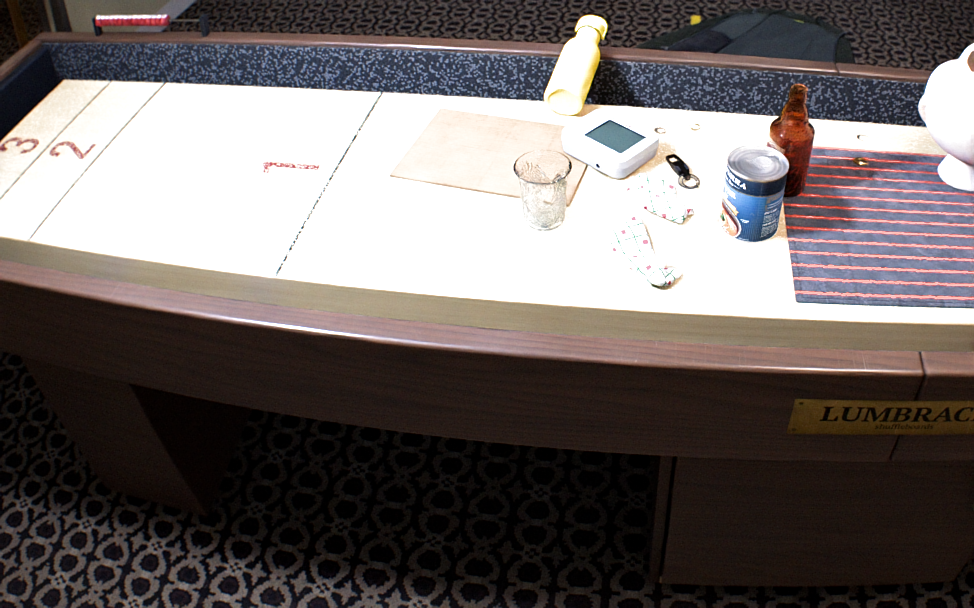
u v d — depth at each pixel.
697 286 1.093
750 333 1.072
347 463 1.600
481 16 3.439
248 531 1.419
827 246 1.174
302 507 1.491
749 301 1.075
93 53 1.512
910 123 1.581
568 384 0.935
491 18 3.427
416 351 0.912
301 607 1.302
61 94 1.396
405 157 1.286
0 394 1.554
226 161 1.250
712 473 1.154
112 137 1.282
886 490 1.182
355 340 0.907
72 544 1.288
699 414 0.961
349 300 1.060
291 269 1.056
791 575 1.347
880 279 1.121
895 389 0.932
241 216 1.138
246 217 1.137
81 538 1.305
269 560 1.373
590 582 1.434
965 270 1.145
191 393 0.996
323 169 1.251
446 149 1.313
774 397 0.941
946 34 3.608
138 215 1.114
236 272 1.041
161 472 1.304
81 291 0.901
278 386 0.968
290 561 1.381
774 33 3.447
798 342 1.081
